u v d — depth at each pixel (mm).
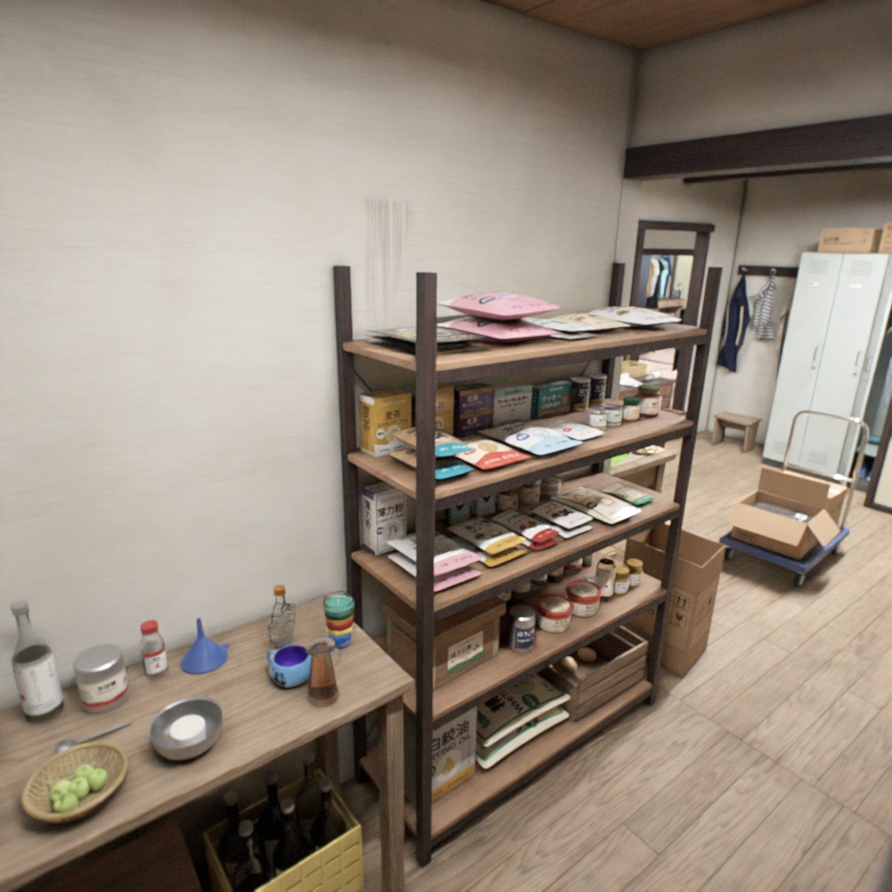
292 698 1457
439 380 1395
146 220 1323
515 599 2274
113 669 1394
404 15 1549
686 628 2633
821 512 3485
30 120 1162
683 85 1983
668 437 2061
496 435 1845
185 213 1366
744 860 1905
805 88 1711
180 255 1383
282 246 1518
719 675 2726
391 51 1553
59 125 1190
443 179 1747
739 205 5626
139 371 1396
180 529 1553
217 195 1396
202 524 1585
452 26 1637
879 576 3573
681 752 2308
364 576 1963
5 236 1185
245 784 1896
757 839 1974
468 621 1802
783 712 2515
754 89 1816
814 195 5172
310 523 1785
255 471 1636
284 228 1509
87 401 1348
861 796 2135
